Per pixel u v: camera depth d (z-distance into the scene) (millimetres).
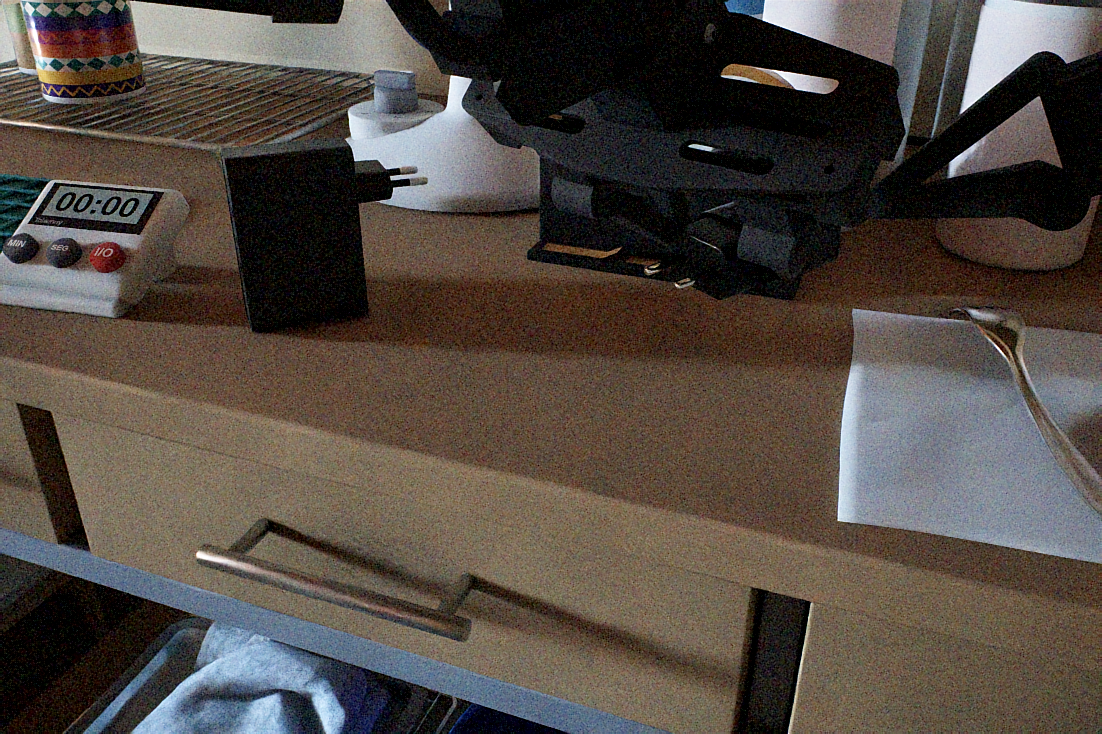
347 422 396
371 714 1027
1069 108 308
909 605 324
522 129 337
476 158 635
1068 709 357
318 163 439
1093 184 312
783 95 295
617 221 398
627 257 539
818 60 294
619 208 378
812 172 281
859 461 368
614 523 354
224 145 674
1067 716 358
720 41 312
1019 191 328
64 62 754
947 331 467
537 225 600
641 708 439
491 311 490
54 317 481
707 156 317
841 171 277
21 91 823
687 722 432
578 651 437
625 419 399
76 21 742
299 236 450
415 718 1038
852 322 481
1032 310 495
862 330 467
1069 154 313
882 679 382
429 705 1094
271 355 447
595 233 546
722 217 400
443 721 1060
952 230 556
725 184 293
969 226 544
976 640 321
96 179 675
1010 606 310
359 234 461
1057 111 310
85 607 1422
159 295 505
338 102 877
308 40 938
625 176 310
